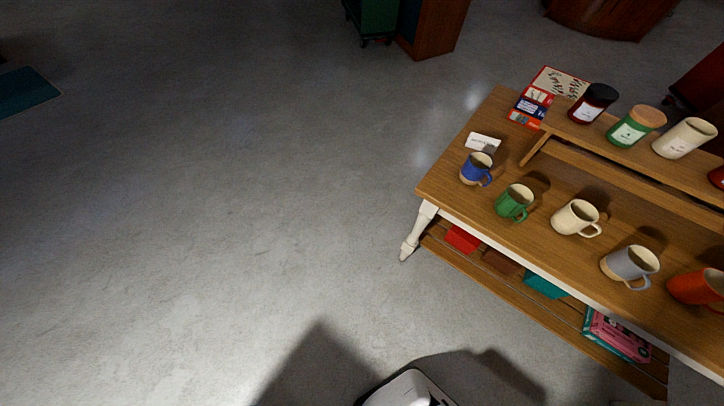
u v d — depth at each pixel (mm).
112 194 1659
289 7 3206
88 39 2616
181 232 1540
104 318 1278
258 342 1253
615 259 703
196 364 1194
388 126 2121
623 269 686
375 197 1738
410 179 1834
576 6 3069
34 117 1995
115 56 2478
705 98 2110
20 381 1132
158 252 1469
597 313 1108
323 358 1229
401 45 2789
